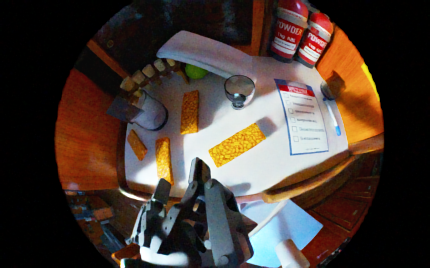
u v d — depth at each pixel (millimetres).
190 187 70
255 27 143
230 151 193
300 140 185
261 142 202
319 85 207
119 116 202
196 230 60
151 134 244
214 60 157
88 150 107
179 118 240
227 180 196
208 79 254
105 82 367
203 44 154
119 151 228
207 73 241
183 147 223
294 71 228
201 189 71
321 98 198
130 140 237
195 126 212
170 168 207
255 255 215
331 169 142
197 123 219
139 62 273
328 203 586
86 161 93
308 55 155
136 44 203
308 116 192
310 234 185
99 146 154
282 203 281
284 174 181
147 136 245
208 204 51
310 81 214
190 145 221
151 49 325
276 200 146
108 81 382
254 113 217
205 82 253
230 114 223
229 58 169
